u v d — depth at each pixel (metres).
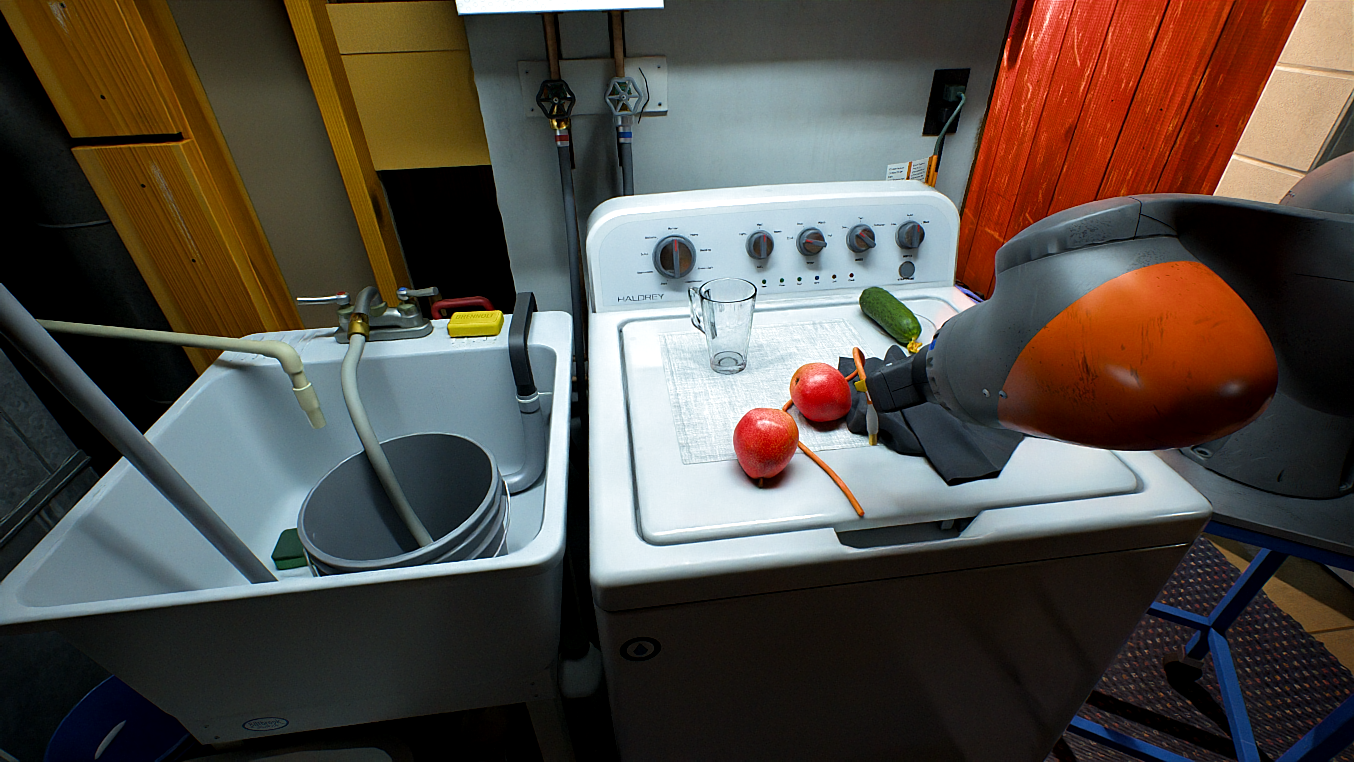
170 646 0.690
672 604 0.624
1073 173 2.054
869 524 0.653
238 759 0.860
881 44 1.092
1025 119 2.264
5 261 1.628
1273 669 1.436
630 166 1.069
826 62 1.098
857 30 1.075
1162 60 1.698
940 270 1.093
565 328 1.098
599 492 0.685
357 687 0.793
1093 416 0.353
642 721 0.741
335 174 1.194
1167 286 0.337
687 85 1.091
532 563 0.662
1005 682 0.800
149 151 1.018
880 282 1.087
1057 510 0.647
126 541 0.786
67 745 1.141
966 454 0.699
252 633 0.695
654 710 0.730
